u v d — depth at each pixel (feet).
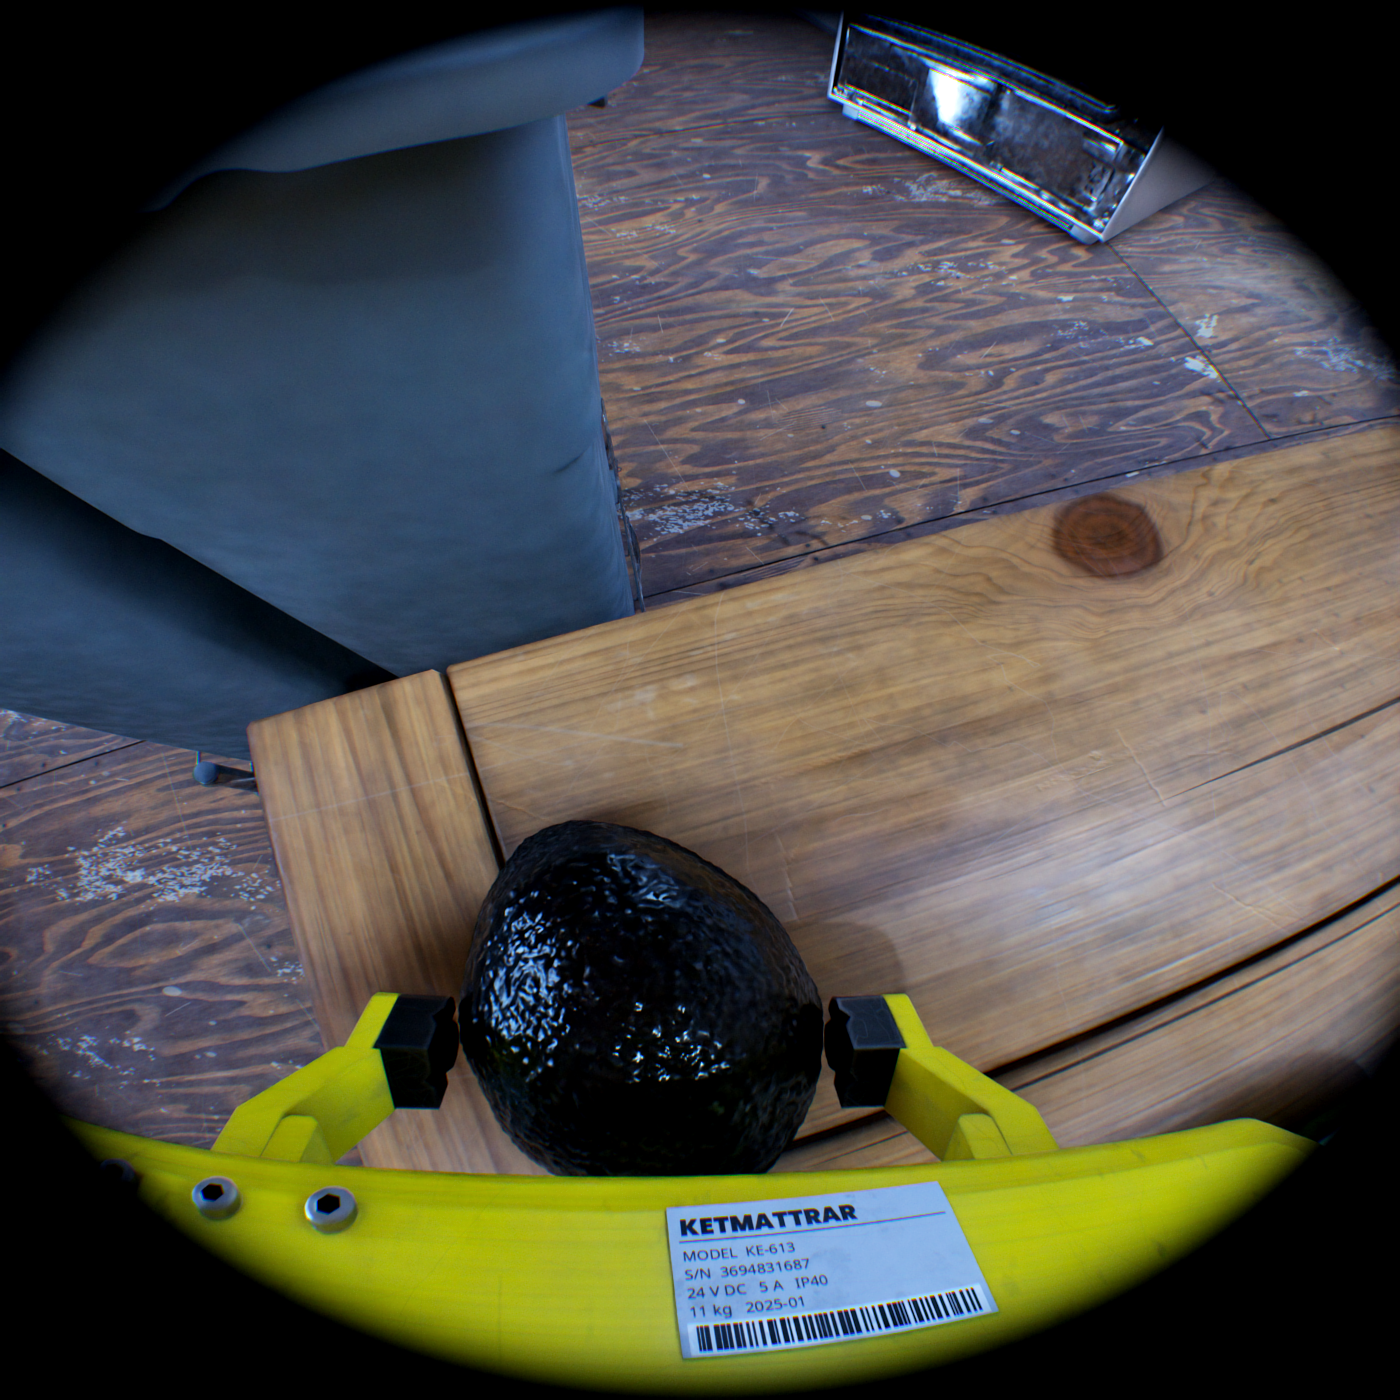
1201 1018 0.563
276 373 0.648
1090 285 4.024
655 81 4.666
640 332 3.823
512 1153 0.528
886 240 4.092
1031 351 3.833
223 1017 2.748
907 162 4.361
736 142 4.394
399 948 0.576
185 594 1.358
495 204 0.537
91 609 1.127
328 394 0.698
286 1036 2.734
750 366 3.756
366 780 0.618
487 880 0.594
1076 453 3.622
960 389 3.733
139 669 1.386
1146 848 0.606
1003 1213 0.250
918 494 3.524
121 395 0.621
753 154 4.350
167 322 0.545
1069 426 3.675
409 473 0.878
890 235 4.107
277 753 0.624
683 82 4.662
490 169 0.503
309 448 0.779
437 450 0.846
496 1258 0.227
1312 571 0.694
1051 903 0.592
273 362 0.632
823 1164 0.530
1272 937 0.582
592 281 3.946
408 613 1.338
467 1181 0.263
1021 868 0.601
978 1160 0.283
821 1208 0.255
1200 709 0.646
